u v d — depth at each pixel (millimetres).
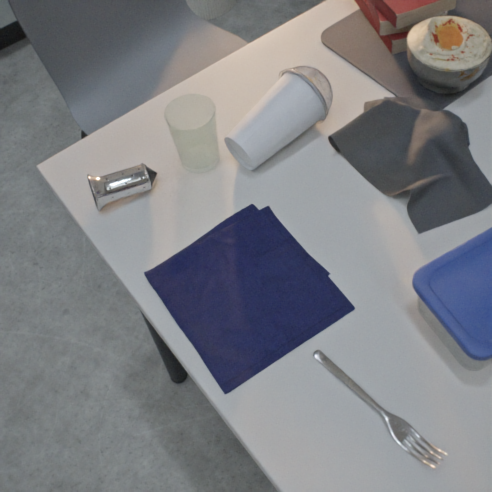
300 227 927
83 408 1604
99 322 1735
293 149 1009
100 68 1557
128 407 1595
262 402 790
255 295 868
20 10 1364
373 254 891
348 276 876
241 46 1608
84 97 1538
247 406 790
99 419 1585
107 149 1049
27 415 1608
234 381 806
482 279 778
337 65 1104
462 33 993
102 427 1572
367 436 755
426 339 814
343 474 734
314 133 1024
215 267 899
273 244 911
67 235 1906
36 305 1784
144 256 926
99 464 1522
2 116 2219
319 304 852
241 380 806
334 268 885
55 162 1045
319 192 958
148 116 1081
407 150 975
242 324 846
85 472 1515
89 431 1570
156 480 1489
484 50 976
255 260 899
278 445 759
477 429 746
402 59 1092
